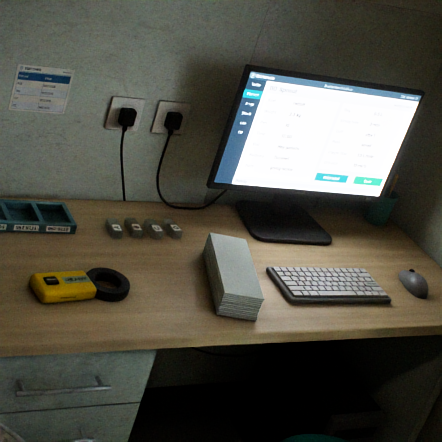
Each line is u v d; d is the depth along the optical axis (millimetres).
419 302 2419
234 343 2076
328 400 2622
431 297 2460
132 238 2280
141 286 2116
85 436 2028
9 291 1960
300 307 2233
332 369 2754
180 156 2465
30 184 2322
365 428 2627
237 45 2357
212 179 2374
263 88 2286
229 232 2444
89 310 1983
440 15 2574
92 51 2202
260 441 2849
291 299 2231
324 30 2443
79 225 2260
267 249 2425
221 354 2868
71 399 1989
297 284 2282
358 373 2818
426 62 2644
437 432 2653
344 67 2534
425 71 2660
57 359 1914
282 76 2287
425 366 2584
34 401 1949
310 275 2337
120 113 2298
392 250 2625
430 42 2612
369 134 2476
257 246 2423
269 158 2402
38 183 2330
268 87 2290
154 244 2285
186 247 2317
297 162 2440
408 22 2543
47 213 2253
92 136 2323
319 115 2387
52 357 1906
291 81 2304
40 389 1938
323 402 2607
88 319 1956
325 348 2836
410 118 2496
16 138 2239
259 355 2863
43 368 1912
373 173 2551
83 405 2013
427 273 2568
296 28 2404
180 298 2120
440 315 2393
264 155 2392
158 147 2421
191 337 2011
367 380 2783
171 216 2427
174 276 2190
